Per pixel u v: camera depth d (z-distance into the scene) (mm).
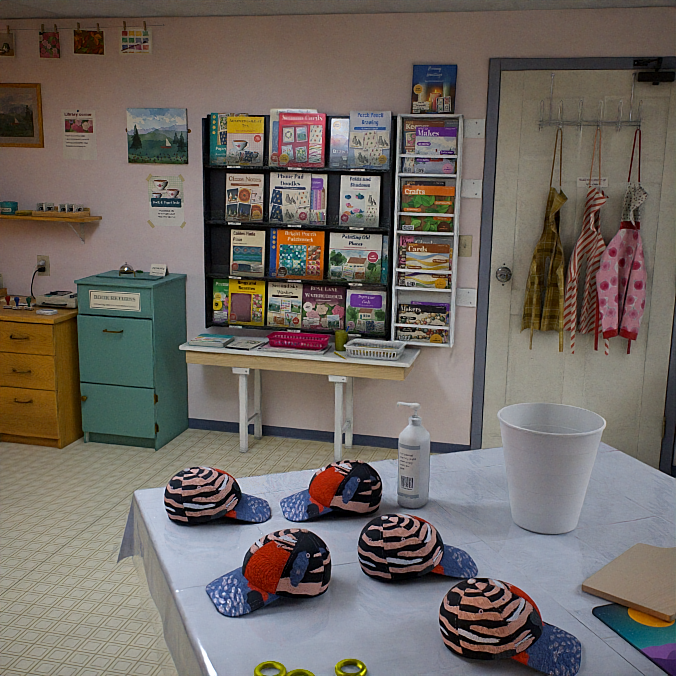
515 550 2161
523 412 2385
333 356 4707
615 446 4756
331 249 4889
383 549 1974
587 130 4473
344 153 4765
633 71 4367
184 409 5297
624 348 4643
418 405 2361
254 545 1943
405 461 2365
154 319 4831
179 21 4894
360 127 4709
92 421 5024
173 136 5016
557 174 4551
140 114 5039
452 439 4984
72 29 5040
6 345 4912
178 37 4914
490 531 2264
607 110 4436
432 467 2701
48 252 5385
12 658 2998
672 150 4394
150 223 5176
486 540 2210
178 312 5122
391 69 4661
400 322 4872
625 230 4497
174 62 4948
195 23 4874
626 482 2608
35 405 4944
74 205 5110
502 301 4751
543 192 4587
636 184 4471
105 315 5192
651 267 4532
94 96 5108
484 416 4903
